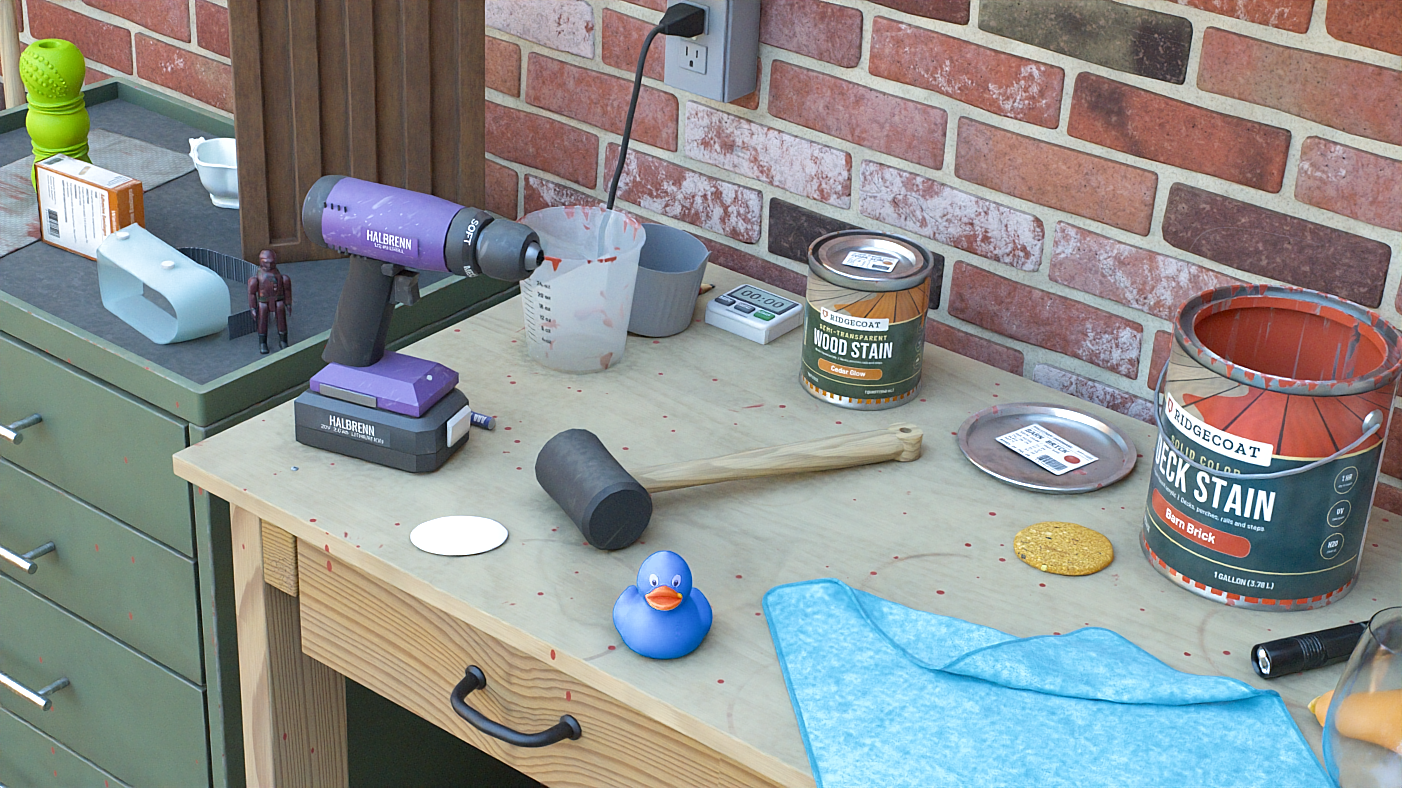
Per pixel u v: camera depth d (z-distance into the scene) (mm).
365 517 1747
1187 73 1880
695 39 2119
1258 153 1860
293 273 2190
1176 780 1495
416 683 1773
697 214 2271
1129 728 1544
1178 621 1671
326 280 2179
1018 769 1497
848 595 1668
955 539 1759
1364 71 1780
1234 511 1659
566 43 2303
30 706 2297
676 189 2277
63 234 2201
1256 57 1832
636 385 1963
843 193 2147
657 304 2021
